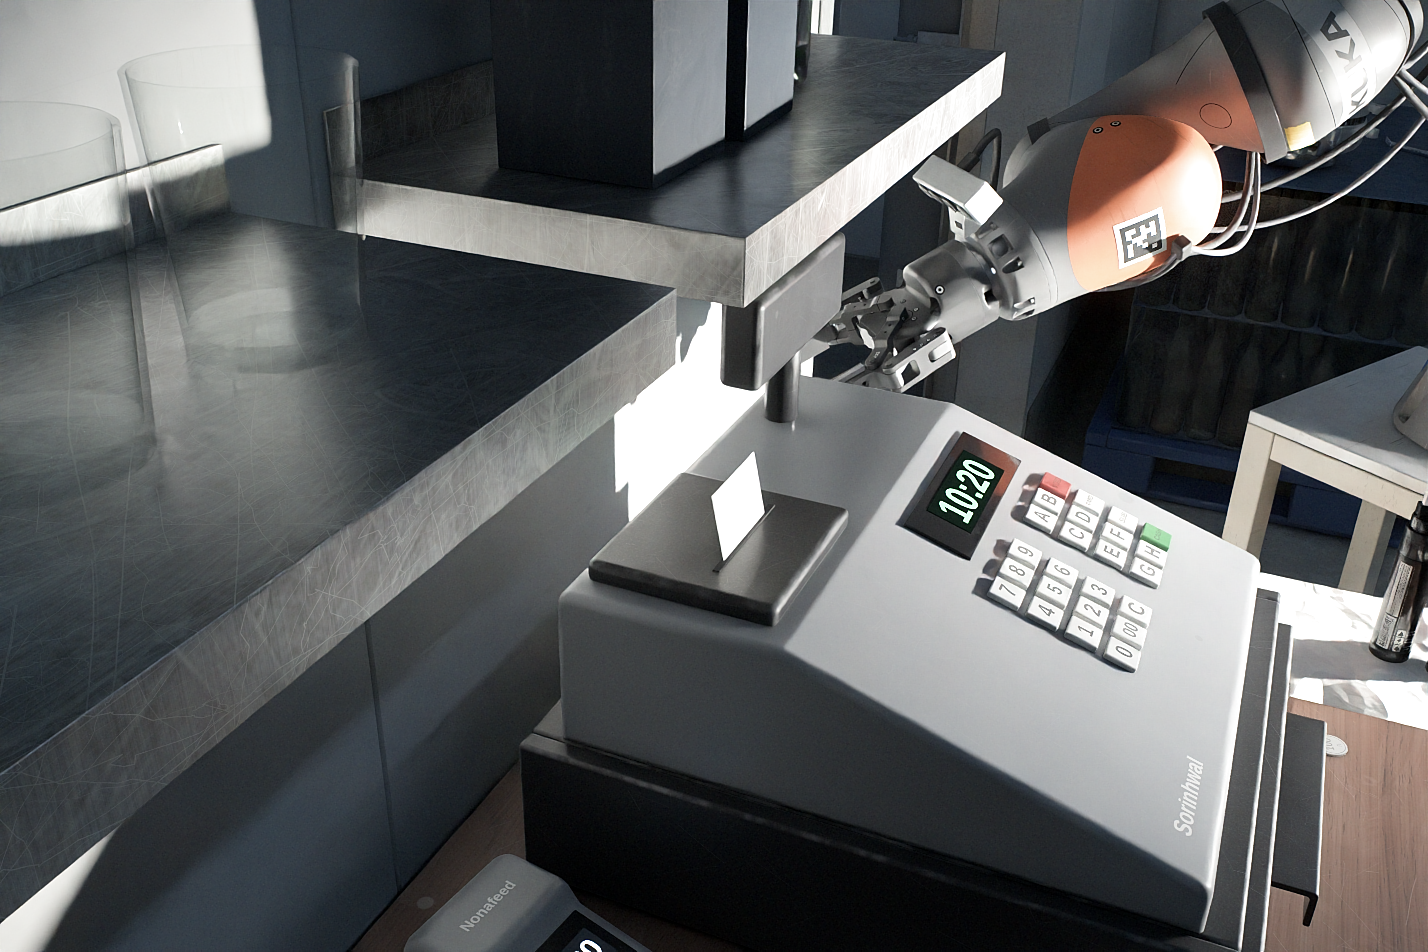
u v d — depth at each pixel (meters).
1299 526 3.131
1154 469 3.392
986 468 0.897
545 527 0.967
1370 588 1.928
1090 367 3.957
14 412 0.417
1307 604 1.116
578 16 0.631
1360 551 1.902
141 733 0.304
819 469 0.866
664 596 0.724
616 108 0.643
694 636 0.703
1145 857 0.650
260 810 0.723
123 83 0.541
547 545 0.976
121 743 0.299
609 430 1.034
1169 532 0.909
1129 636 0.787
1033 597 0.790
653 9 0.615
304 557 0.346
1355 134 1.197
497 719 0.959
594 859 0.790
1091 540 0.869
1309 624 1.090
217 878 0.701
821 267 0.906
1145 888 0.656
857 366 1.043
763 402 0.956
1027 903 0.675
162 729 0.310
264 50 0.610
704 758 0.737
